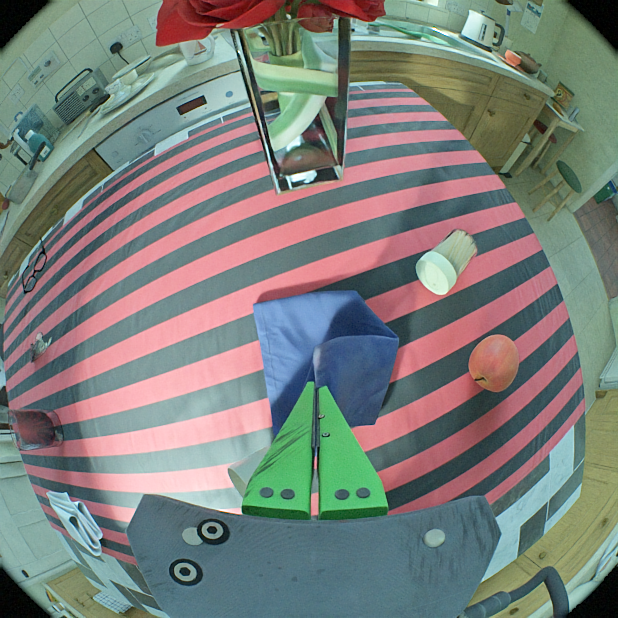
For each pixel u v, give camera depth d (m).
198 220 0.339
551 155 1.099
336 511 0.055
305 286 0.304
